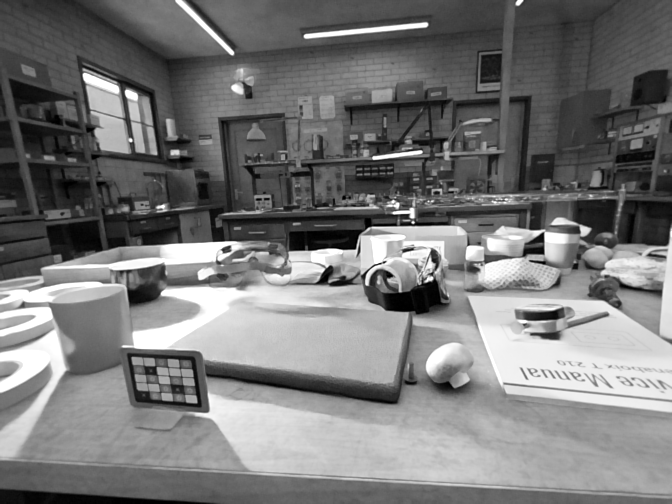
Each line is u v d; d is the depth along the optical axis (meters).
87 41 3.314
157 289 0.654
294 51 4.436
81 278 0.763
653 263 0.599
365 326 0.449
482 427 0.282
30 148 2.736
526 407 0.304
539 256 0.840
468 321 0.499
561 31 4.067
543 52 4.137
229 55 4.533
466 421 0.290
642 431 0.270
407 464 0.247
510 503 0.227
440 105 4.388
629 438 0.263
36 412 0.327
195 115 4.756
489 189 2.985
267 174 3.154
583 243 0.976
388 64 4.348
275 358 0.373
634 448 0.253
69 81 3.105
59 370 0.406
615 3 3.627
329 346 0.396
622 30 3.557
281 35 4.040
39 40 2.829
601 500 0.219
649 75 2.967
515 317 0.447
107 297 0.394
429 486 0.231
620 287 0.624
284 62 4.479
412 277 0.601
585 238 3.609
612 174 3.323
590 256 0.749
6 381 0.350
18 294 0.681
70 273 0.760
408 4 3.471
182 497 0.257
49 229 2.887
